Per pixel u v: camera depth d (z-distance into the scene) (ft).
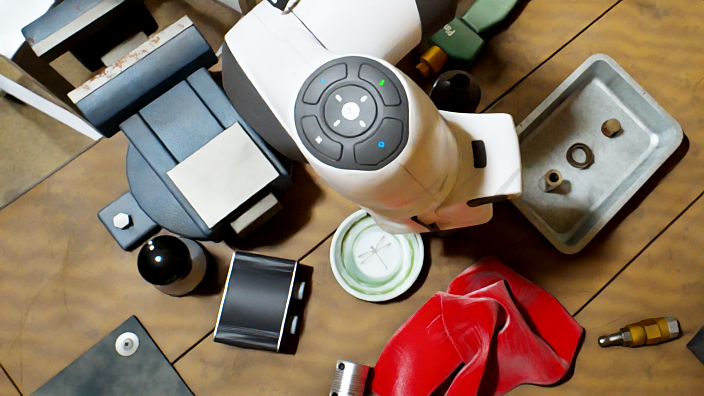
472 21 3.113
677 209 3.100
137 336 2.708
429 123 1.707
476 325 2.699
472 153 2.051
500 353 2.735
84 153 2.872
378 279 2.849
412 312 2.860
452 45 3.061
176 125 2.621
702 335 2.891
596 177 3.085
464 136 2.063
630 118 3.174
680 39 3.315
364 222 2.891
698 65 3.291
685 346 2.952
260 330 2.661
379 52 1.873
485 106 3.120
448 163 1.948
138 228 2.778
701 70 3.286
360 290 2.806
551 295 2.919
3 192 5.570
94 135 5.120
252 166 2.616
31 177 5.623
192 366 2.716
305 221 2.904
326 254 2.880
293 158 1.874
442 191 1.957
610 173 3.097
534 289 2.881
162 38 2.581
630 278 2.998
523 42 3.219
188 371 2.709
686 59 3.292
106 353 2.681
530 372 2.794
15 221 2.776
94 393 2.642
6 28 3.100
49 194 2.816
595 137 3.132
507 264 2.954
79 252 2.774
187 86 2.649
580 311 2.940
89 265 2.766
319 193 2.939
